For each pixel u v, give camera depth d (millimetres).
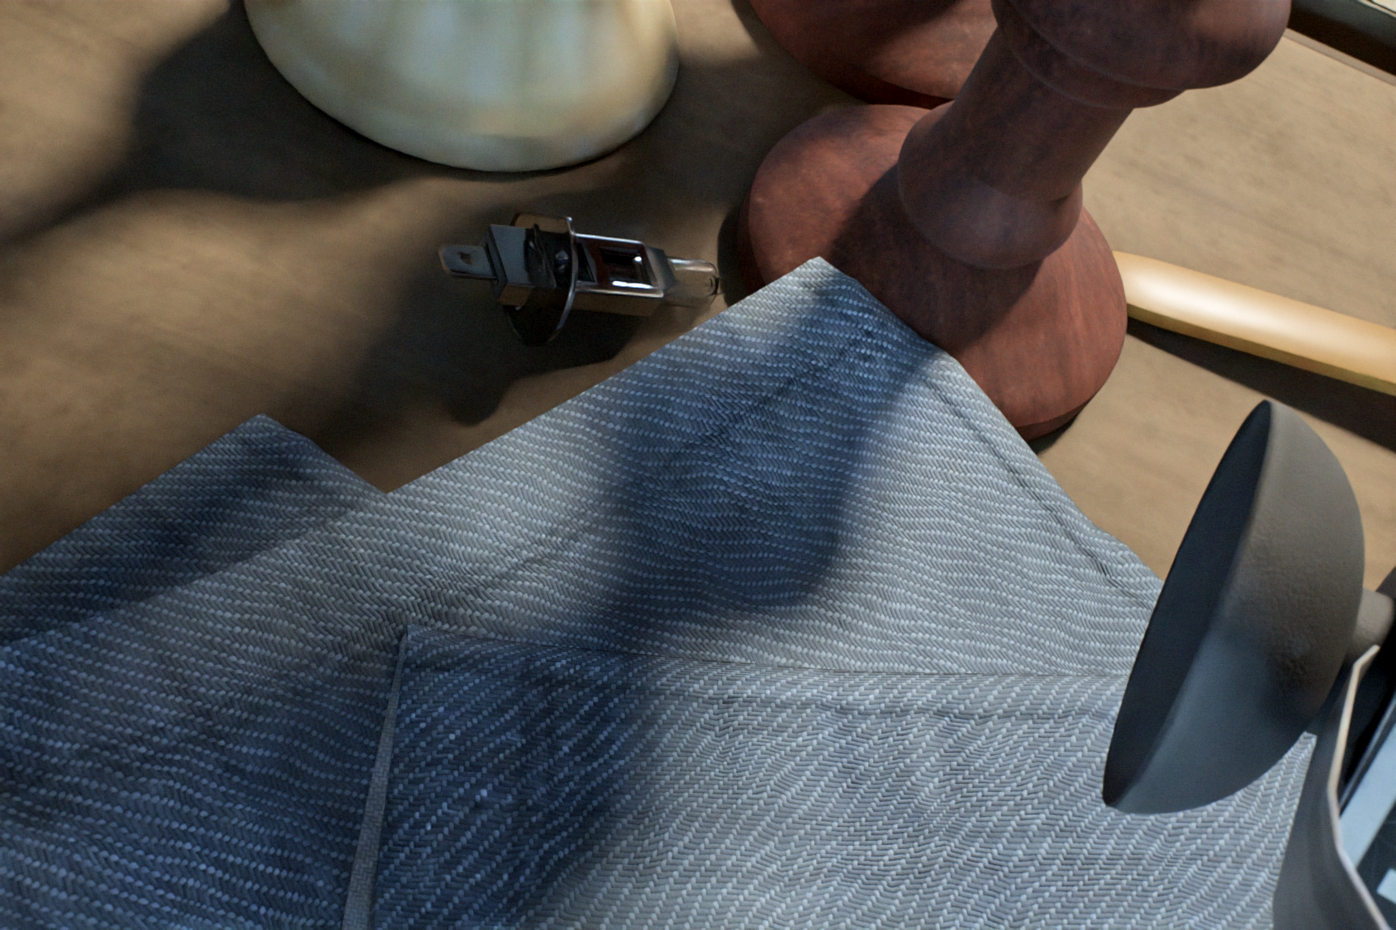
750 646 178
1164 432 230
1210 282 247
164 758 139
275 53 211
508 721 157
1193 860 158
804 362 201
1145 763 99
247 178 200
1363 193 289
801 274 206
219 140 203
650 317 209
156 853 132
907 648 186
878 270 208
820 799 162
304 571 162
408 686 155
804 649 181
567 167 221
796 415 198
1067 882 156
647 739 162
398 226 204
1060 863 157
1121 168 267
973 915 155
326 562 164
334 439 181
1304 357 241
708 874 154
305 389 184
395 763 149
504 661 162
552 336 188
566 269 184
